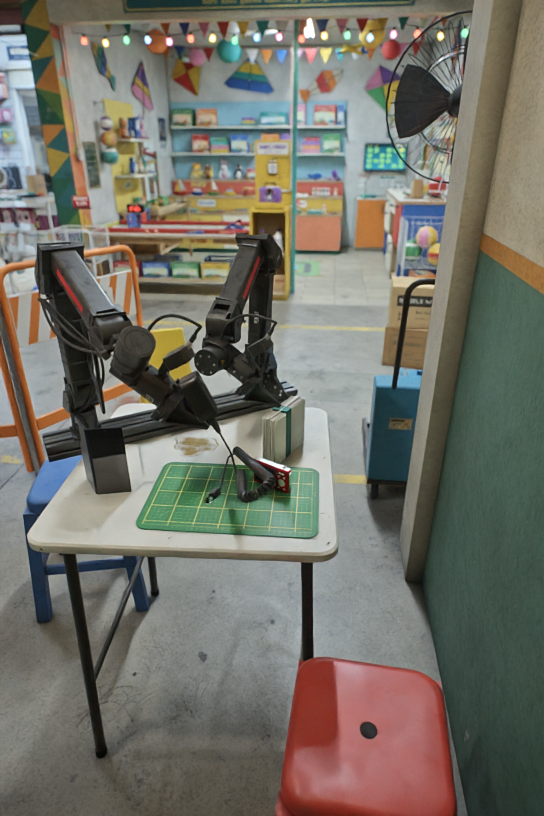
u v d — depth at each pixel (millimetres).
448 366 1474
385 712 959
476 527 1236
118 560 1652
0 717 1408
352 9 4029
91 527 1012
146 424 1301
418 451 1705
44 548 975
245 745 1341
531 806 865
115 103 5616
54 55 4383
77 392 1170
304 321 4597
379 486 2363
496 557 1089
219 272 5249
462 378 1425
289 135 7270
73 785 1258
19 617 1707
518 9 1102
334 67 7004
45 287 1061
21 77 6530
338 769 870
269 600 1770
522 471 971
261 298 1334
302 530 999
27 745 1342
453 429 1497
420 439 1680
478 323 1298
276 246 1289
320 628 1667
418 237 4776
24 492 2325
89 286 982
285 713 1417
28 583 1840
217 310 1171
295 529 1002
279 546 963
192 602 1763
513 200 1091
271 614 1717
